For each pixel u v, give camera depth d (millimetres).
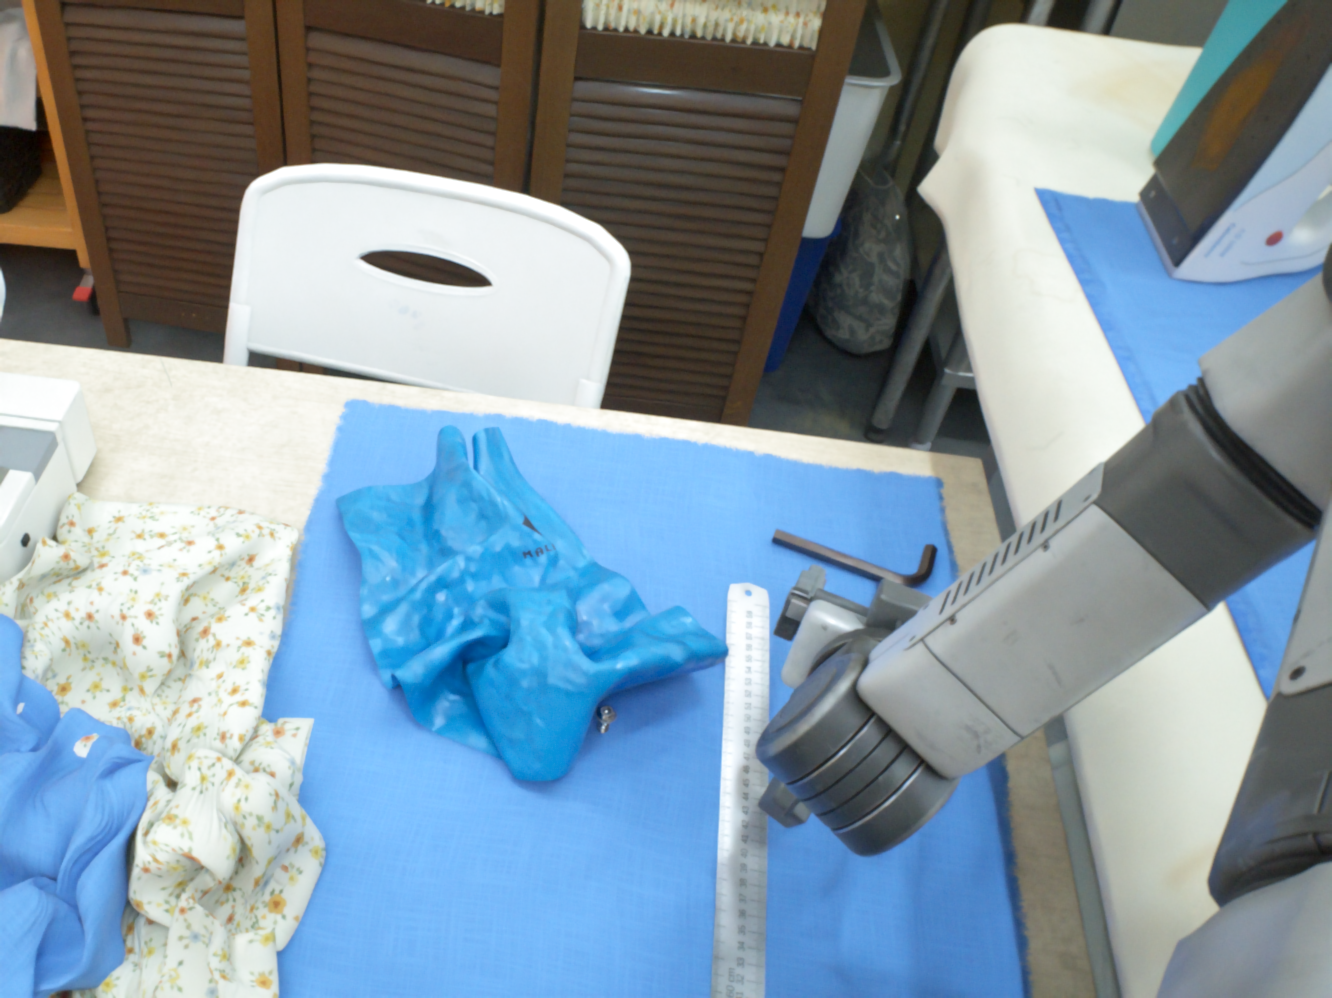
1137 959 511
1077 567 418
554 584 761
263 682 741
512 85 1532
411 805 705
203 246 1973
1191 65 1100
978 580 463
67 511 841
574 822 696
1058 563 422
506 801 707
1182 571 397
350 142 1722
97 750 675
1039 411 743
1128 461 413
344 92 1669
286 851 655
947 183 1005
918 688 471
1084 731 599
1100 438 701
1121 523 404
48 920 592
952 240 967
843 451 923
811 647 629
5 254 2430
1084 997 613
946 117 1194
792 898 660
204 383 985
